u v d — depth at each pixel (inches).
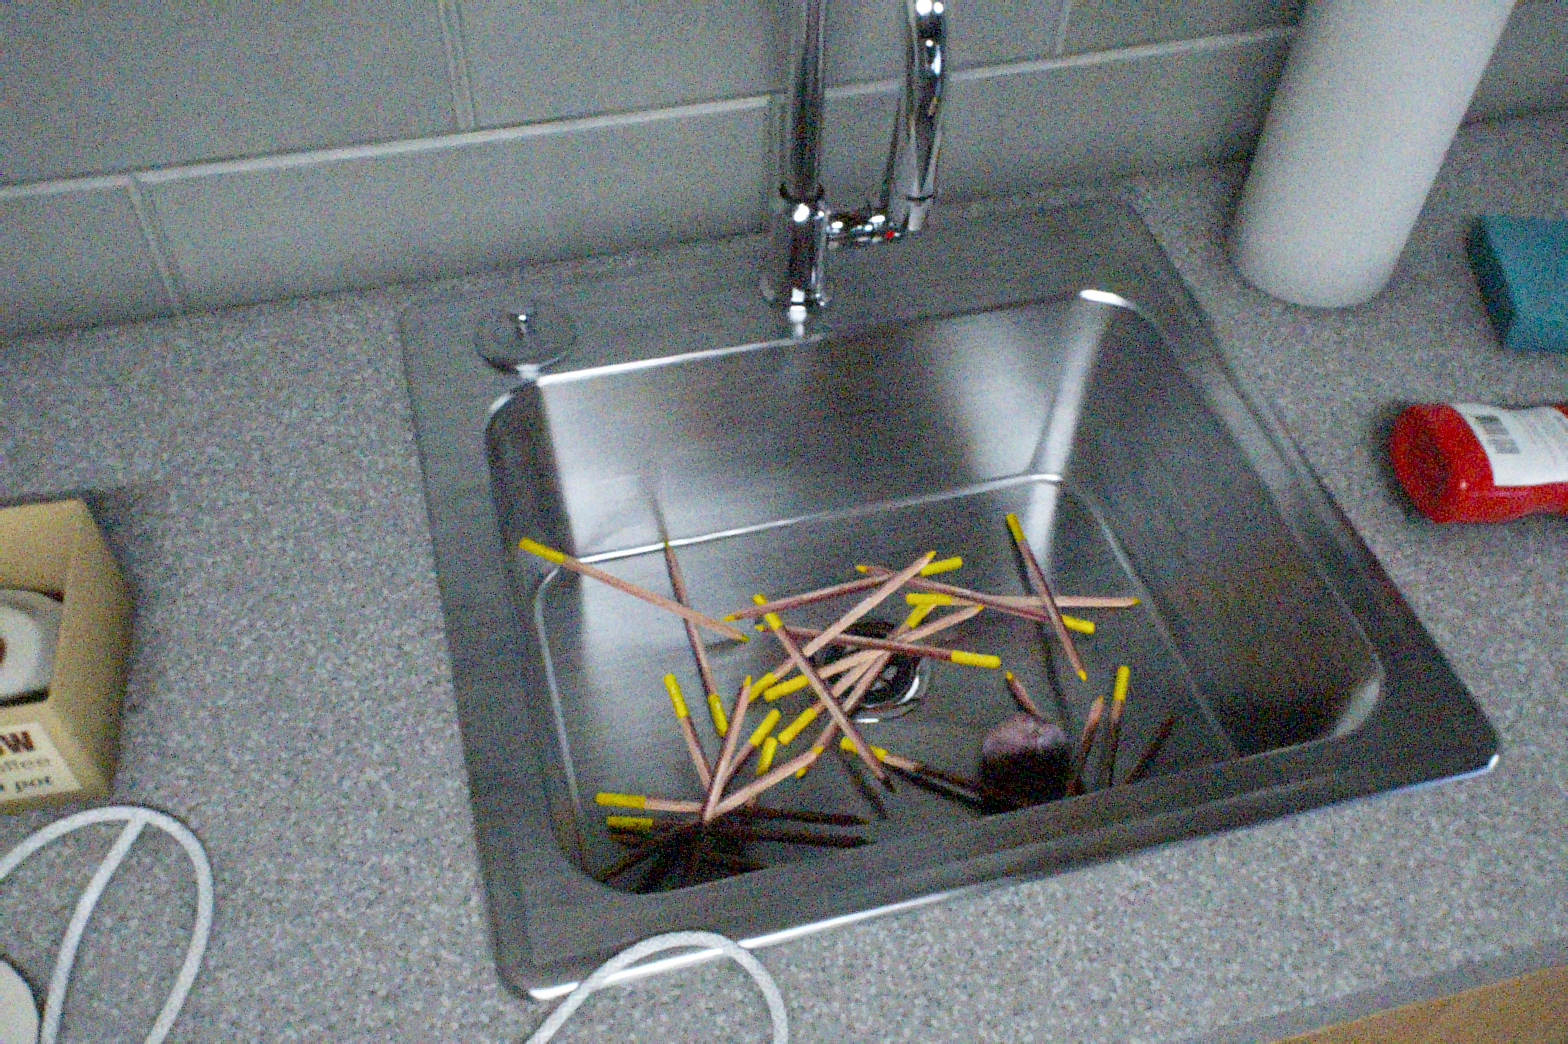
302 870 28.15
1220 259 41.26
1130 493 41.95
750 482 41.64
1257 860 28.93
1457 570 34.00
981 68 39.74
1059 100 41.01
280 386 36.76
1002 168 42.29
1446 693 31.57
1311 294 39.69
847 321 38.92
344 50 34.33
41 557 30.64
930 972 27.18
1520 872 28.97
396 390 36.80
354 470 34.97
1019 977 27.18
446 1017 26.36
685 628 40.50
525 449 38.17
